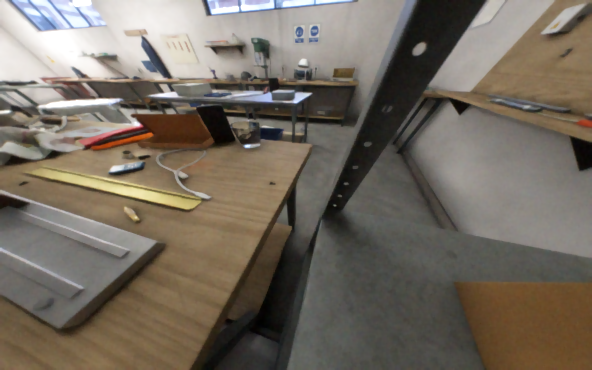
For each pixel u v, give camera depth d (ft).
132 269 0.576
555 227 1.941
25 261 0.568
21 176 1.131
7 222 0.726
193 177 1.110
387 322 0.475
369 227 0.757
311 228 3.575
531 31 2.817
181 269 0.603
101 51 11.786
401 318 0.483
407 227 0.756
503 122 2.913
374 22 7.005
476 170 3.167
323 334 0.454
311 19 7.447
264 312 2.352
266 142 1.624
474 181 3.143
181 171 1.176
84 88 15.747
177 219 0.803
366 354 0.422
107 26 10.163
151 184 1.046
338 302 0.516
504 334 0.387
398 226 0.761
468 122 3.701
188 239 0.709
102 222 0.789
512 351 0.364
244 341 1.677
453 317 0.484
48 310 0.461
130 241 0.643
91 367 0.406
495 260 0.625
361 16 6.958
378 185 4.862
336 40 7.834
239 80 9.655
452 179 3.689
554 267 0.603
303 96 5.065
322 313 0.493
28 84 8.358
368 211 3.988
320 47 8.224
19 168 1.223
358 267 0.606
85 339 0.448
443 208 3.704
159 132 1.637
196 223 0.781
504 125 2.880
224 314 0.529
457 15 0.233
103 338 0.450
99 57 12.269
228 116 11.867
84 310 0.472
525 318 0.364
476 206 2.964
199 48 9.814
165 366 0.407
